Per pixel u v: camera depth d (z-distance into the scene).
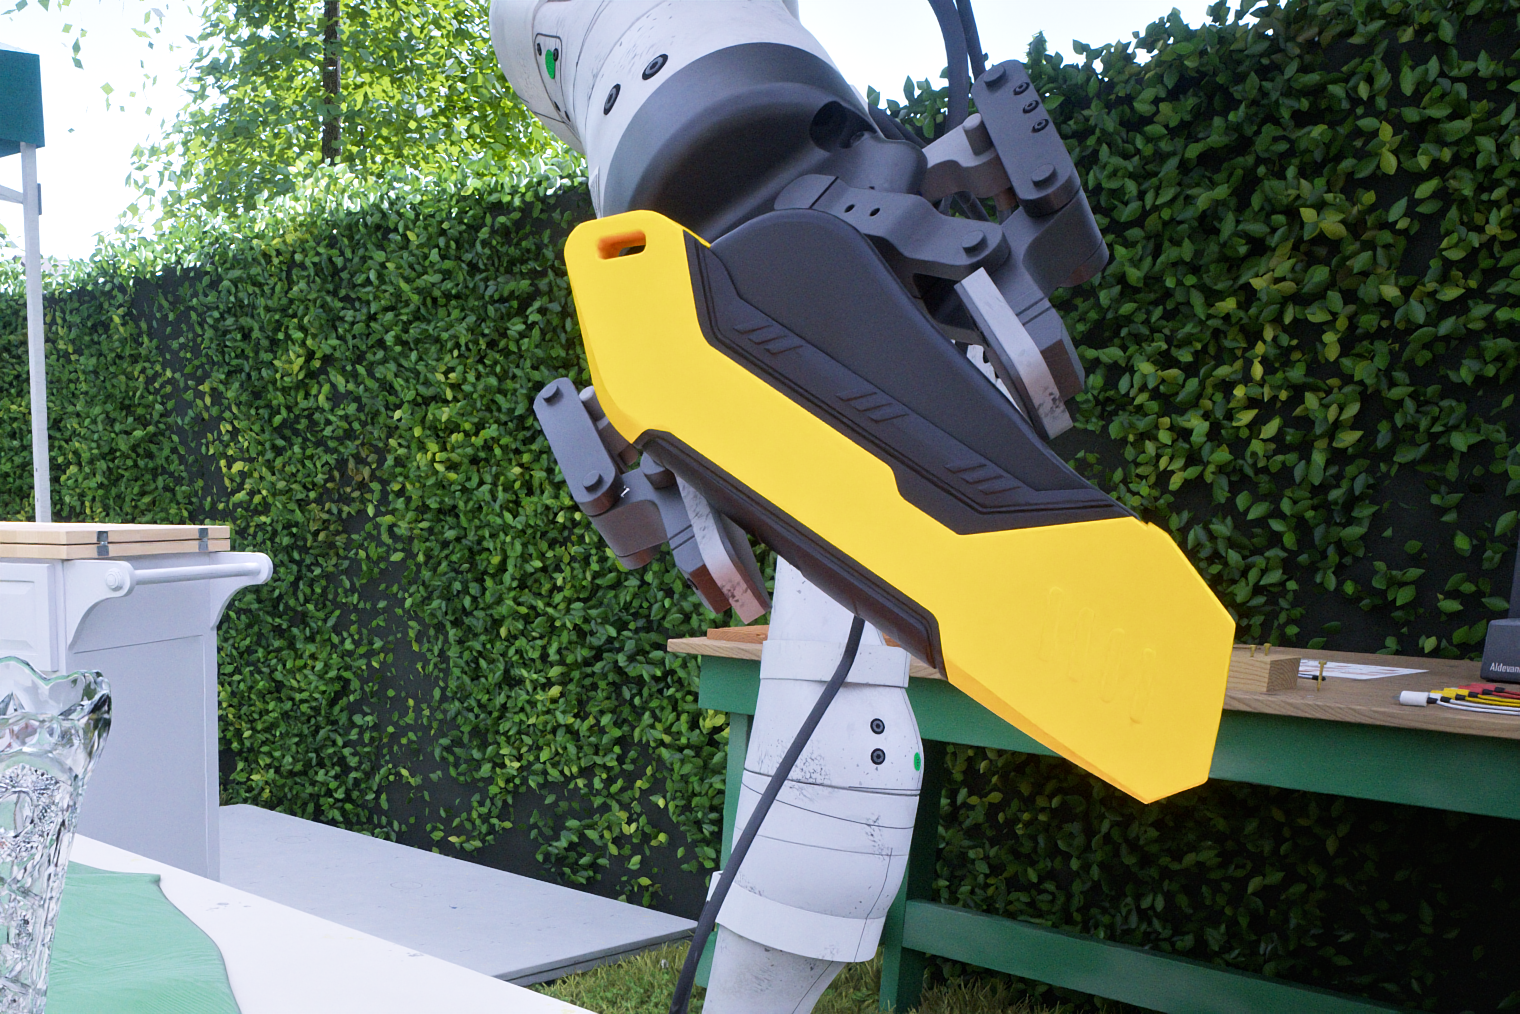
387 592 4.450
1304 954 2.717
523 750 4.129
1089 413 2.802
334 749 4.728
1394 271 2.446
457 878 4.029
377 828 4.682
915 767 0.820
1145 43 2.724
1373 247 2.484
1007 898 3.118
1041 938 2.827
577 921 3.629
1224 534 2.683
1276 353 2.593
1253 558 2.664
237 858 4.220
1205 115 2.645
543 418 0.423
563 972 3.352
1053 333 0.325
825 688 0.790
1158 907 2.849
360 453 4.490
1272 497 2.651
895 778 0.812
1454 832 2.515
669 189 0.412
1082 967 2.775
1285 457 2.577
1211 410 2.694
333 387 4.540
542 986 3.236
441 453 4.103
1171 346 2.741
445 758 4.396
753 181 0.411
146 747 2.534
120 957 0.785
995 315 0.333
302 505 4.719
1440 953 2.524
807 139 0.405
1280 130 2.524
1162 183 2.658
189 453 5.168
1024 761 3.064
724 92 0.403
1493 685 1.971
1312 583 2.622
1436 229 2.416
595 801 3.944
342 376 4.470
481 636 4.136
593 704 3.895
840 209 0.379
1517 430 2.373
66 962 0.774
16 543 2.324
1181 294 2.667
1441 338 2.431
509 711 4.109
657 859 3.839
